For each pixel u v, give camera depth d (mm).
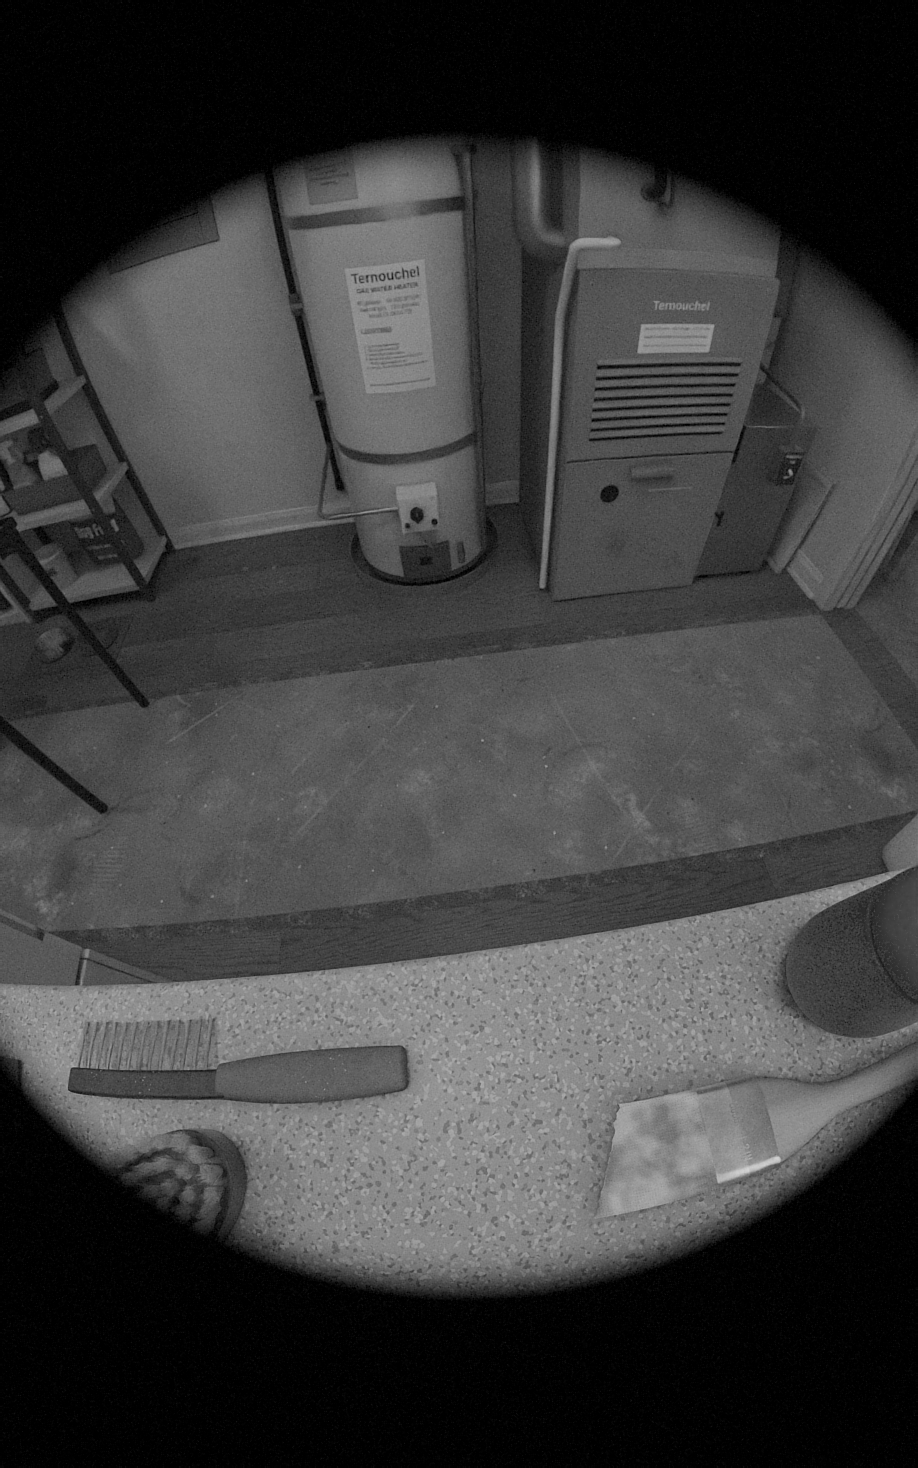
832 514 1642
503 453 2122
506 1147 246
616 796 1371
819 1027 267
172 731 1594
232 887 1273
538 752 1470
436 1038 281
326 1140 251
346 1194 234
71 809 1434
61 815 1423
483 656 1714
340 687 1666
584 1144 244
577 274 1066
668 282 1070
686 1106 240
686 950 301
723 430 1384
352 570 2047
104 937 1199
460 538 1824
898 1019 200
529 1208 227
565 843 1299
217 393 1773
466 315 1310
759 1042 266
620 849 1280
